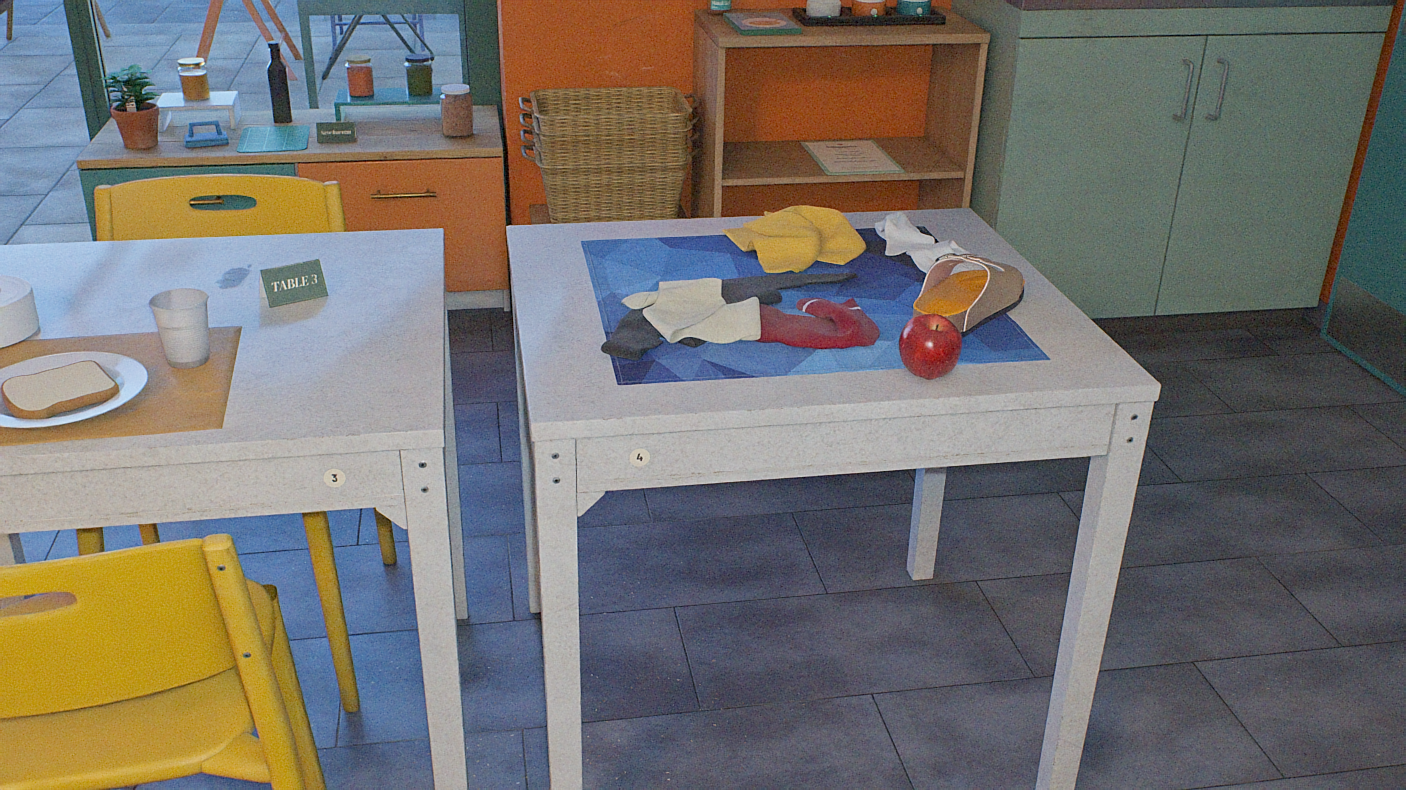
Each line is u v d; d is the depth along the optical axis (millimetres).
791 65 3607
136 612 1286
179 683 1360
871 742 2175
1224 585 2600
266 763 1470
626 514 2789
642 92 3524
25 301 1721
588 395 1621
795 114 3671
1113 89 3272
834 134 3718
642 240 2110
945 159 3559
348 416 1560
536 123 3338
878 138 3730
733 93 3614
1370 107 3489
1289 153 3438
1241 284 3594
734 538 2715
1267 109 3369
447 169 3506
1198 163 3405
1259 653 2408
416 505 1580
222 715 1536
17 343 1721
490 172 3530
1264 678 2344
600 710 2233
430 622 1660
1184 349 3600
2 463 1462
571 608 1687
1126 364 1733
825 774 2106
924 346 1640
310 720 2196
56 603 1726
